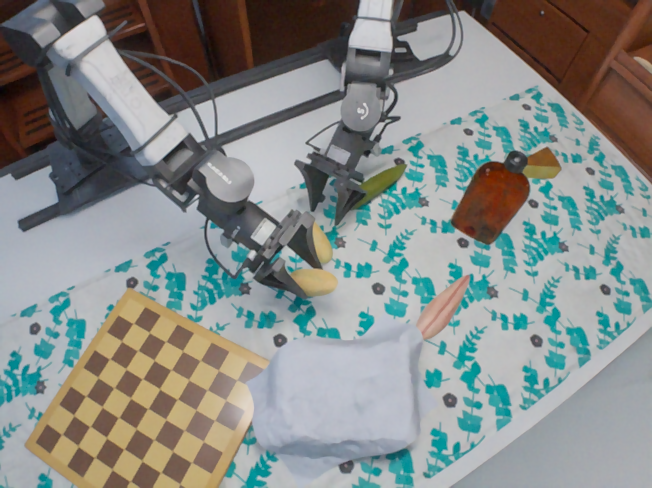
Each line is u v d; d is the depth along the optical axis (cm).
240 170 48.7
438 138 87.6
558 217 78.7
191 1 117.8
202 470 55.4
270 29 219.7
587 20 111.3
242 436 57.9
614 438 35.1
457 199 80.0
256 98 92.3
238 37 134.9
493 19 144.1
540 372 64.1
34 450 55.2
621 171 85.1
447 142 87.1
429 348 65.9
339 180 61.9
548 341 66.6
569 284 71.7
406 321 68.1
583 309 69.5
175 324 65.6
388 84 58.1
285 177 81.7
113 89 45.5
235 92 93.2
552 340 66.7
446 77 97.4
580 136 89.6
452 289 70.1
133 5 150.6
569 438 43.9
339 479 56.5
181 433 57.7
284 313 68.3
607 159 86.6
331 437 53.2
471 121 90.4
